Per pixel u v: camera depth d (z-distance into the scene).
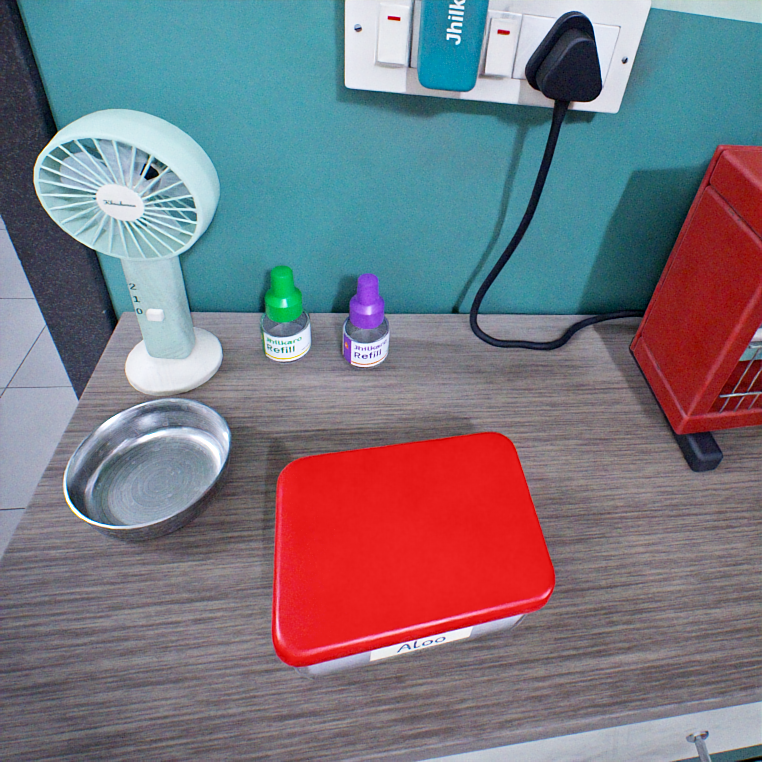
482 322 0.560
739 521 0.437
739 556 0.415
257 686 0.310
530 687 0.330
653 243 0.571
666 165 0.516
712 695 0.343
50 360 1.409
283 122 0.433
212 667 0.313
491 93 0.411
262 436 0.426
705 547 0.416
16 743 0.277
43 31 0.370
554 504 0.422
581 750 0.372
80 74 0.389
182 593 0.338
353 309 0.459
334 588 0.300
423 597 0.303
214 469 0.398
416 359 0.509
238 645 0.323
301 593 0.295
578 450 0.463
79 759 0.277
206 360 0.458
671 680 0.345
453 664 0.333
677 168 0.520
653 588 0.386
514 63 0.401
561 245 0.553
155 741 0.286
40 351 1.424
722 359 0.410
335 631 0.285
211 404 0.439
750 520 0.439
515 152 0.482
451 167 0.480
